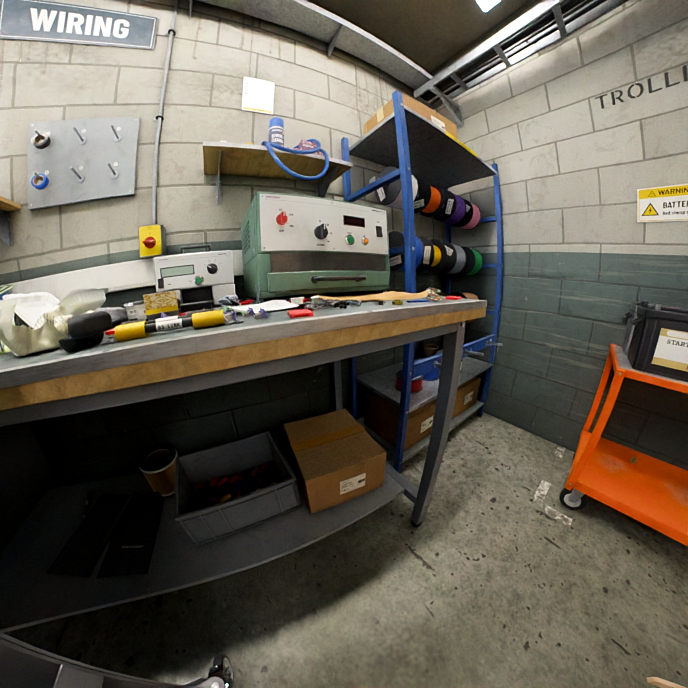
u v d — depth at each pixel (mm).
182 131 587
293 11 494
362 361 1287
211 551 478
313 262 718
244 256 730
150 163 568
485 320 1359
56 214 427
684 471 342
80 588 247
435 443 594
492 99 840
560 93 540
